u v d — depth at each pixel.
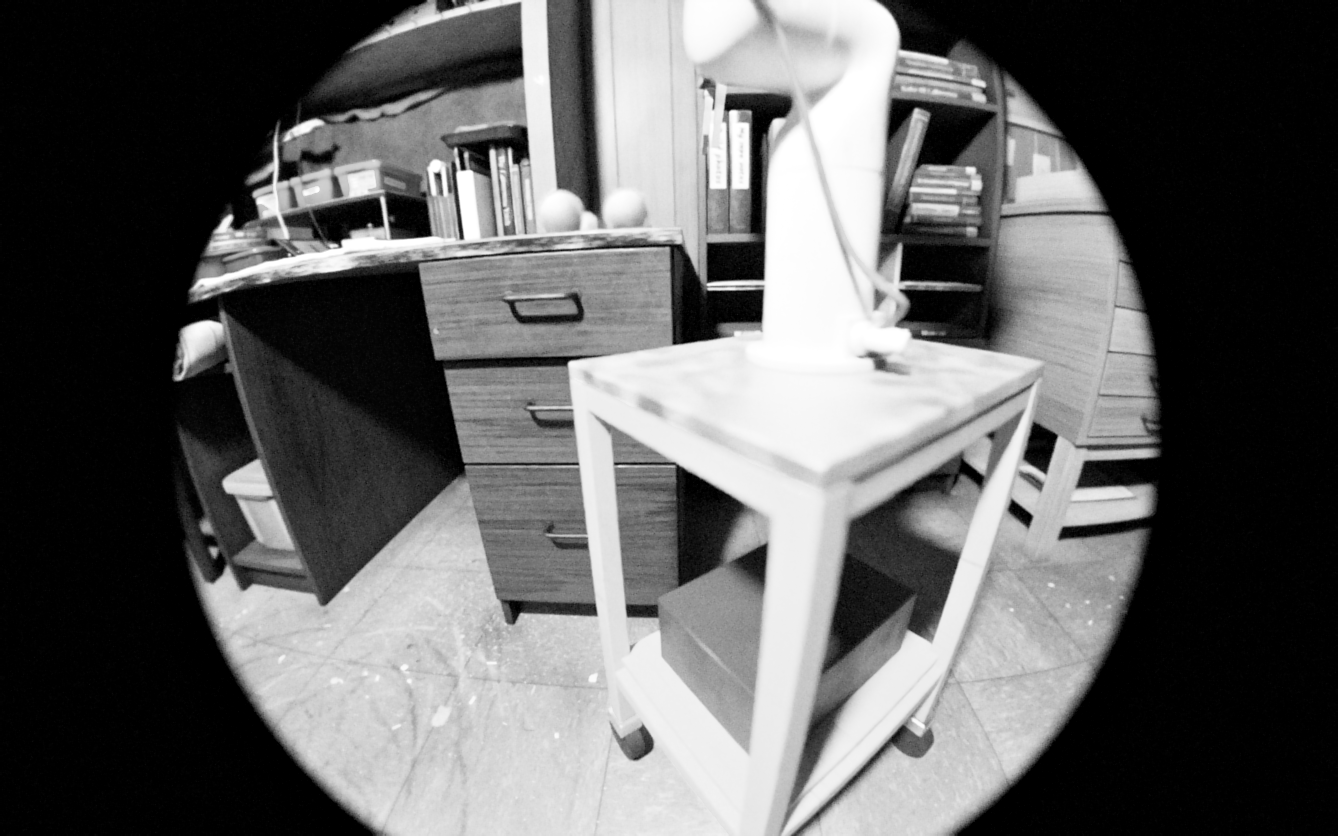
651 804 0.550
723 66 0.275
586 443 0.428
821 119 0.293
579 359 0.646
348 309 1.005
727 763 0.412
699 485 1.426
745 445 0.230
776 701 0.258
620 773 0.594
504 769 0.595
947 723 0.626
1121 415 0.799
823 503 0.199
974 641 0.776
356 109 1.130
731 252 1.360
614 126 1.261
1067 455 0.868
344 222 1.228
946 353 0.414
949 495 1.304
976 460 1.265
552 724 0.671
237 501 0.937
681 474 0.865
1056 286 0.875
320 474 0.922
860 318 0.338
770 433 0.227
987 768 0.538
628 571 0.786
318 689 0.701
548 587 0.812
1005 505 0.426
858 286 0.332
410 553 1.114
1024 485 1.104
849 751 0.416
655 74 1.199
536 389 0.668
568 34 1.016
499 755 0.616
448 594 0.967
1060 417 0.887
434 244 0.579
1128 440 0.824
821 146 0.297
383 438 1.148
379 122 1.154
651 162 1.295
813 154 0.279
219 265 0.742
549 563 0.790
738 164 1.026
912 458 0.246
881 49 0.272
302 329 0.865
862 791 0.545
